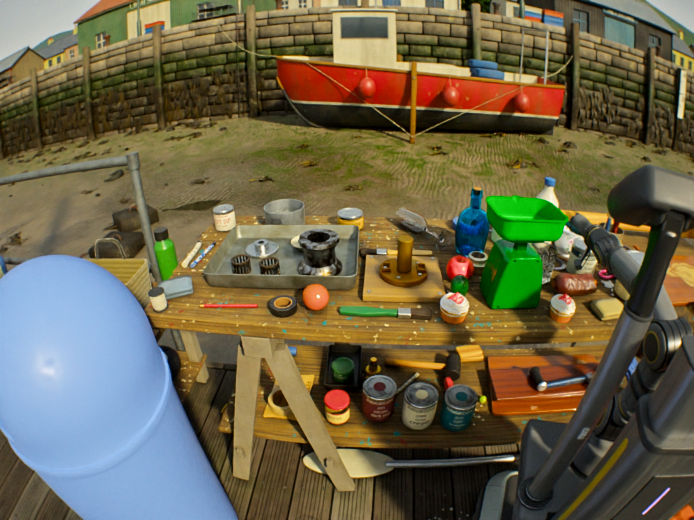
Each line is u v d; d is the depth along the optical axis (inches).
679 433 13.16
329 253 39.54
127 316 25.78
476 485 48.39
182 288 37.33
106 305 24.17
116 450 22.81
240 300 37.04
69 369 19.91
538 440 31.80
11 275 21.27
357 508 46.80
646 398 16.48
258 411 50.25
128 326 25.36
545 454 30.20
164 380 29.63
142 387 25.34
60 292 21.64
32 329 19.09
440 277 38.53
